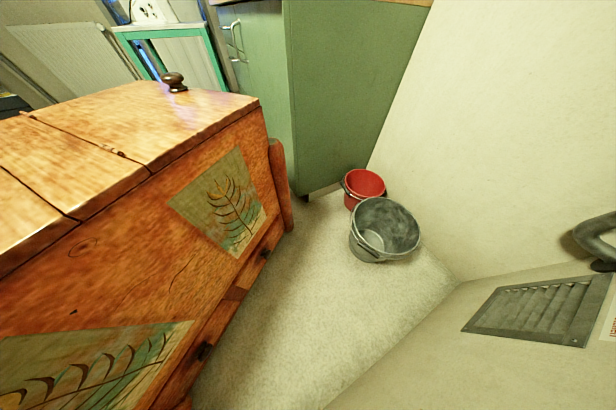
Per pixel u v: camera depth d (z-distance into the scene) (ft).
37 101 4.500
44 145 0.677
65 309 0.516
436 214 2.321
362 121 2.220
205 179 0.891
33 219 0.434
